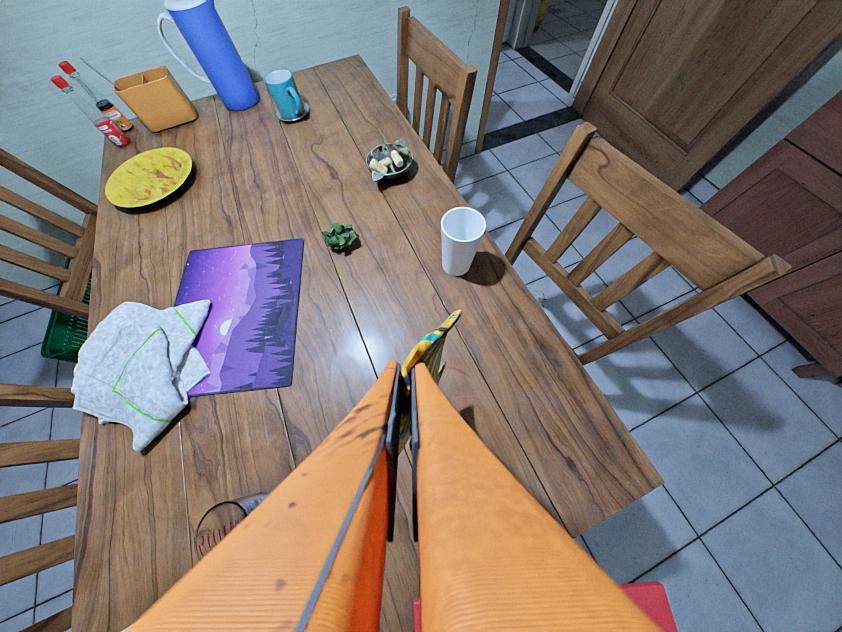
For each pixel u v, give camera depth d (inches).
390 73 47.94
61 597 37.39
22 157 37.34
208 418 18.48
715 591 35.27
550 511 15.67
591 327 50.96
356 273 22.82
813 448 41.47
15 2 27.45
